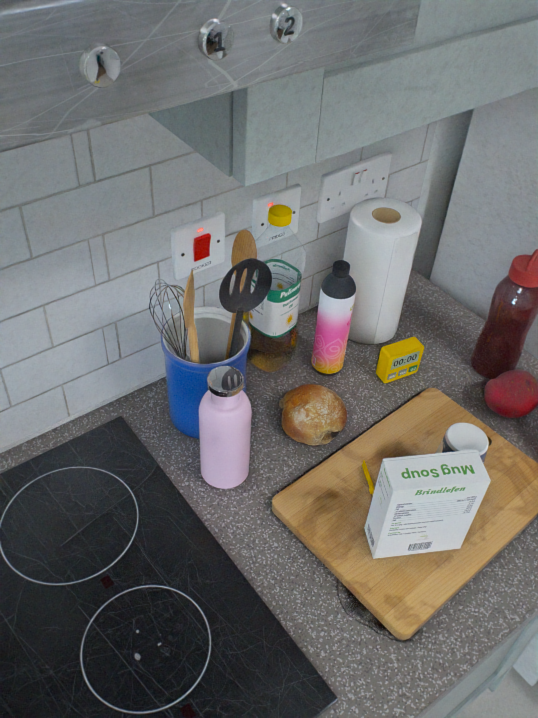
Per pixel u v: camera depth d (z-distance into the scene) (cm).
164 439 104.5
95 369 103.5
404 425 106.4
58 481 97.6
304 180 106.7
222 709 77.3
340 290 103.1
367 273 110.9
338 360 113.1
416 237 108.5
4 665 79.5
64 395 102.7
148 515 94.4
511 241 119.3
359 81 54.6
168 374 99.0
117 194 87.4
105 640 82.1
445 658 83.2
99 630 82.9
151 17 25.6
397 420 107.0
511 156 112.5
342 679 80.8
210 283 107.6
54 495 95.9
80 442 102.6
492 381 108.9
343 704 78.9
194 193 94.9
